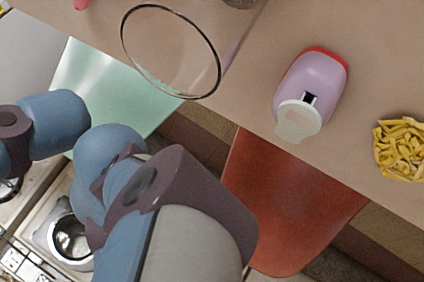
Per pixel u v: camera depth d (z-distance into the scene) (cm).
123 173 6.5
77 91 92.1
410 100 35.2
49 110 9.8
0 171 8.4
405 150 36.8
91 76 93.9
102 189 7.6
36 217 200.9
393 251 201.0
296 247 82.9
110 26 51.4
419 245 181.8
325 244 82.9
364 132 42.5
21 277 182.3
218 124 191.9
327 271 224.7
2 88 112.8
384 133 39.0
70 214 205.1
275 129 40.0
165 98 90.5
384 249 204.5
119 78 94.9
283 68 41.7
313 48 36.6
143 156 7.2
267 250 82.5
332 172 52.0
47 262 190.5
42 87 126.4
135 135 9.0
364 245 213.0
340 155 48.2
